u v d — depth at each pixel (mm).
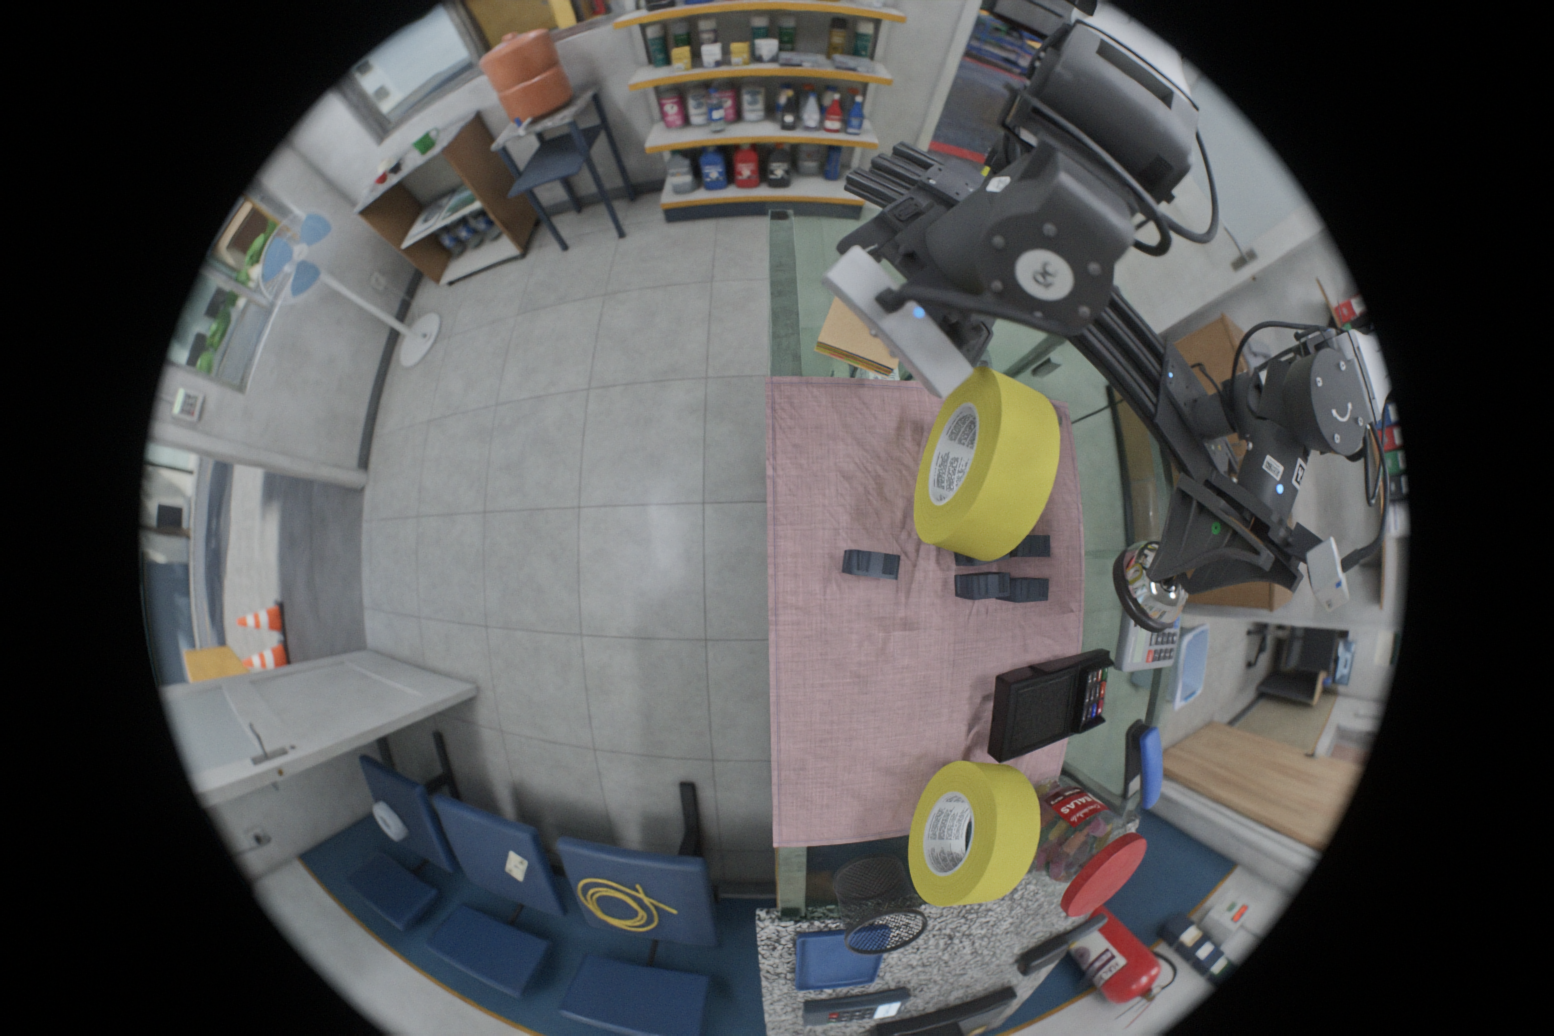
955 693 332
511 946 525
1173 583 198
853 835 323
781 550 338
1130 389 328
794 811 325
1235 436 615
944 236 168
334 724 551
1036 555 299
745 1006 539
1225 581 165
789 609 335
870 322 174
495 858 740
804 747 329
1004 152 192
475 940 476
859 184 339
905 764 328
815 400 345
